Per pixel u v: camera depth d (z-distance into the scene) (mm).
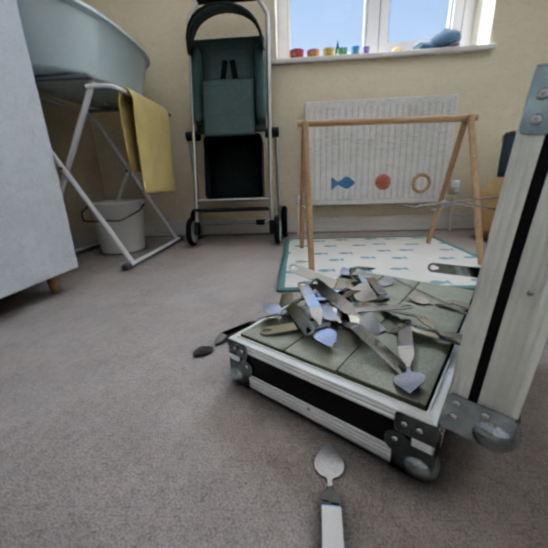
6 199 771
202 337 679
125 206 1442
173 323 750
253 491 341
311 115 1636
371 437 369
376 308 522
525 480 347
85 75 1072
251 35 1625
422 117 1098
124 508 329
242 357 490
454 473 355
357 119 1097
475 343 273
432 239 1552
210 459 382
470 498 329
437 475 334
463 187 1779
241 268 1190
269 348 462
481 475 353
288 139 1758
